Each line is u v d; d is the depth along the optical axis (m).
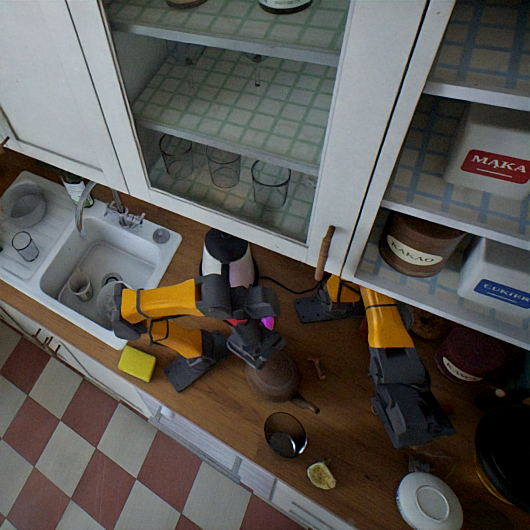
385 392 0.919
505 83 0.476
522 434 1.002
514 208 0.614
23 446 2.092
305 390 1.210
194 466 1.891
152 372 1.315
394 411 0.888
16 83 1.004
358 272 0.829
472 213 0.623
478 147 0.592
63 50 0.802
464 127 0.589
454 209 0.632
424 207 0.644
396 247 0.777
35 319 1.521
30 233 1.759
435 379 1.160
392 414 0.889
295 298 1.354
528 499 0.871
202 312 0.968
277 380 1.148
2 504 1.970
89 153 1.058
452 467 1.047
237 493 1.803
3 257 1.718
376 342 0.905
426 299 0.775
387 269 0.820
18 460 2.062
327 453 1.117
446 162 0.661
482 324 0.733
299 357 1.262
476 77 0.489
